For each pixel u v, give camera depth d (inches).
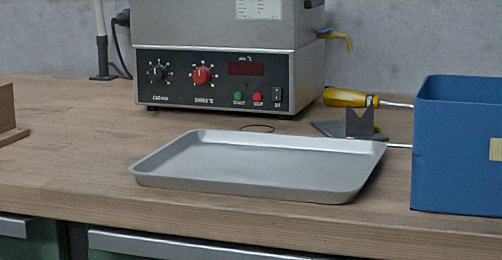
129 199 37.11
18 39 70.59
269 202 36.10
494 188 33.10
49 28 69.21
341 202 35.47
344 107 54.89
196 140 45.81
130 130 49.38
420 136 33.66
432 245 32.71
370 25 59.77
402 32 59.08
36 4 69.10
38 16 69.31
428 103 33.13
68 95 60.29
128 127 50.14
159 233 37.97
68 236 41.53
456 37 57.82
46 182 39.28
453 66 58.40
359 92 54.59
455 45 57.98
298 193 35.79
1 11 70.52
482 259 32.12
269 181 38.94
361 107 54.83
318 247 34.46
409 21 58.71
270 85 50.50
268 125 49.95
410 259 33.18
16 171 41.14
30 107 56.37
